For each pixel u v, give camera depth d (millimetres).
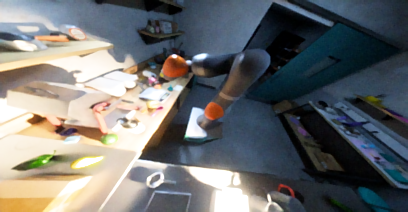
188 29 1491
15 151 425
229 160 1397
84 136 529
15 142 444
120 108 678
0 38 337
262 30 3997
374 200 974
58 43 429
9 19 366
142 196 429
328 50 1454
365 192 1017
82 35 491
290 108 2271
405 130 1174
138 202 413
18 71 423
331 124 1437
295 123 2137
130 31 847
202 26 1432
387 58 1485
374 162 1038
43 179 343
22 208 283
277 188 598
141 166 502
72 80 605
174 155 1256
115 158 497
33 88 320
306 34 3152
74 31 461
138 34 937
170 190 466
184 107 1910
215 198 427
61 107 351
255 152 1605
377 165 1015
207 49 1733
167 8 1194
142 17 908
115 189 422
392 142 1197
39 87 359
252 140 1769
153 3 867
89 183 415
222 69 389
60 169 422
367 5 1058
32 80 466
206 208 455
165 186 471
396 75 1368
